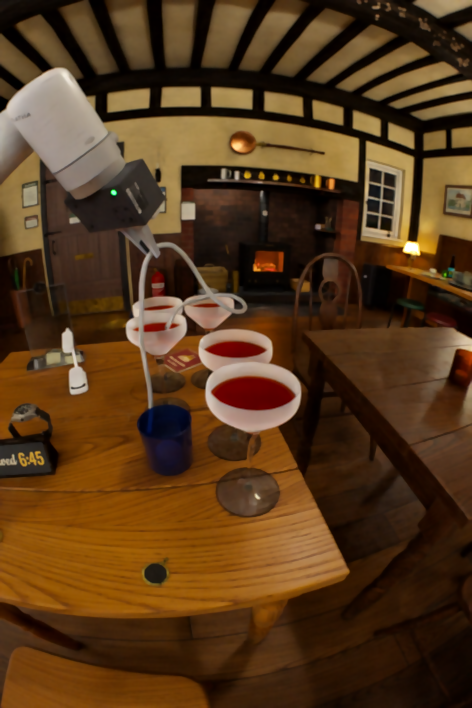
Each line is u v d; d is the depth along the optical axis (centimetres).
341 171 308.9
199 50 168.9
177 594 23.2
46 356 63.3
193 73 211.8
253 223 393.0
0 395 51.6
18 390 54.1
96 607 20.2
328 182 301.9
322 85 237.6
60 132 17.6
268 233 403.9
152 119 241.6
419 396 57.1
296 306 133.2
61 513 30.1
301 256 429.6
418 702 30.7
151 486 36.4
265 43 160.5
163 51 164.9
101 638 56.2
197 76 214.7
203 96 237.6
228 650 59.1
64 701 17.0
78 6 65.7
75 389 54.3
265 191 338.6
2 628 44.9
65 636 46.6
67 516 29.9
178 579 24.9
